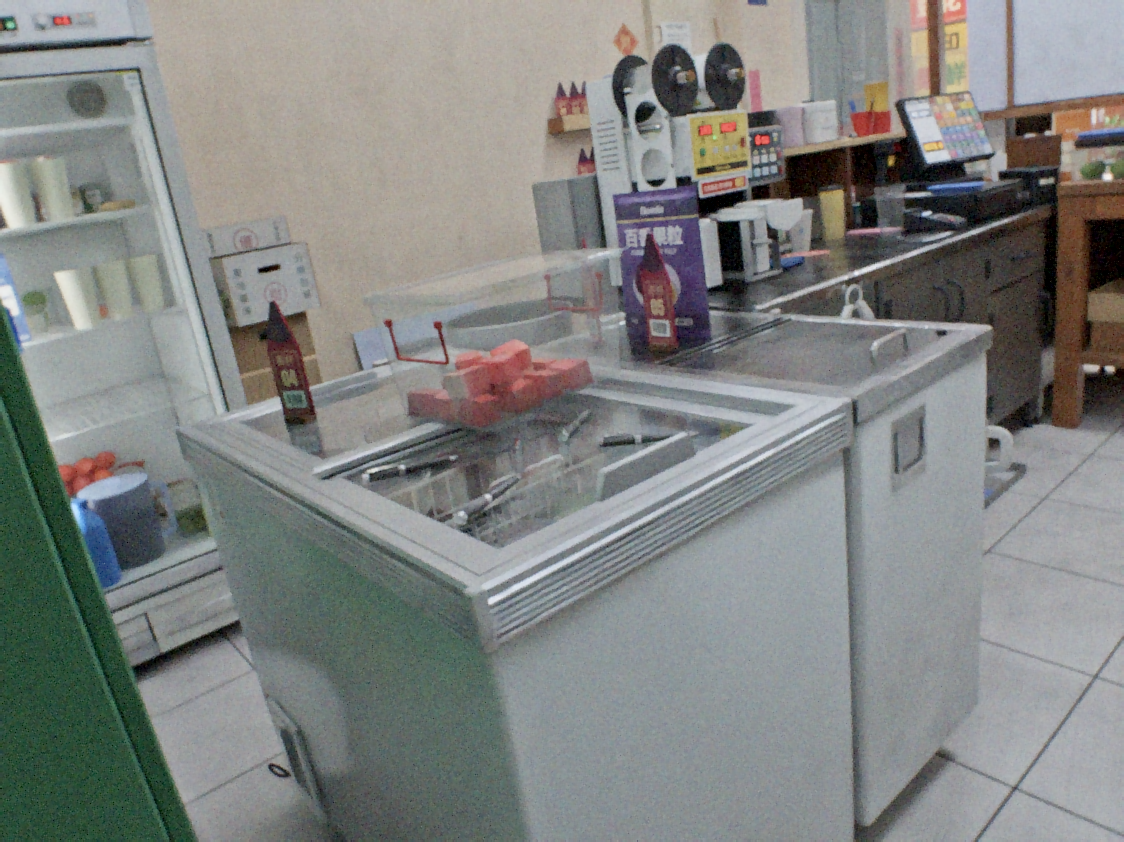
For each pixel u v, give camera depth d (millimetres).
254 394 2558
